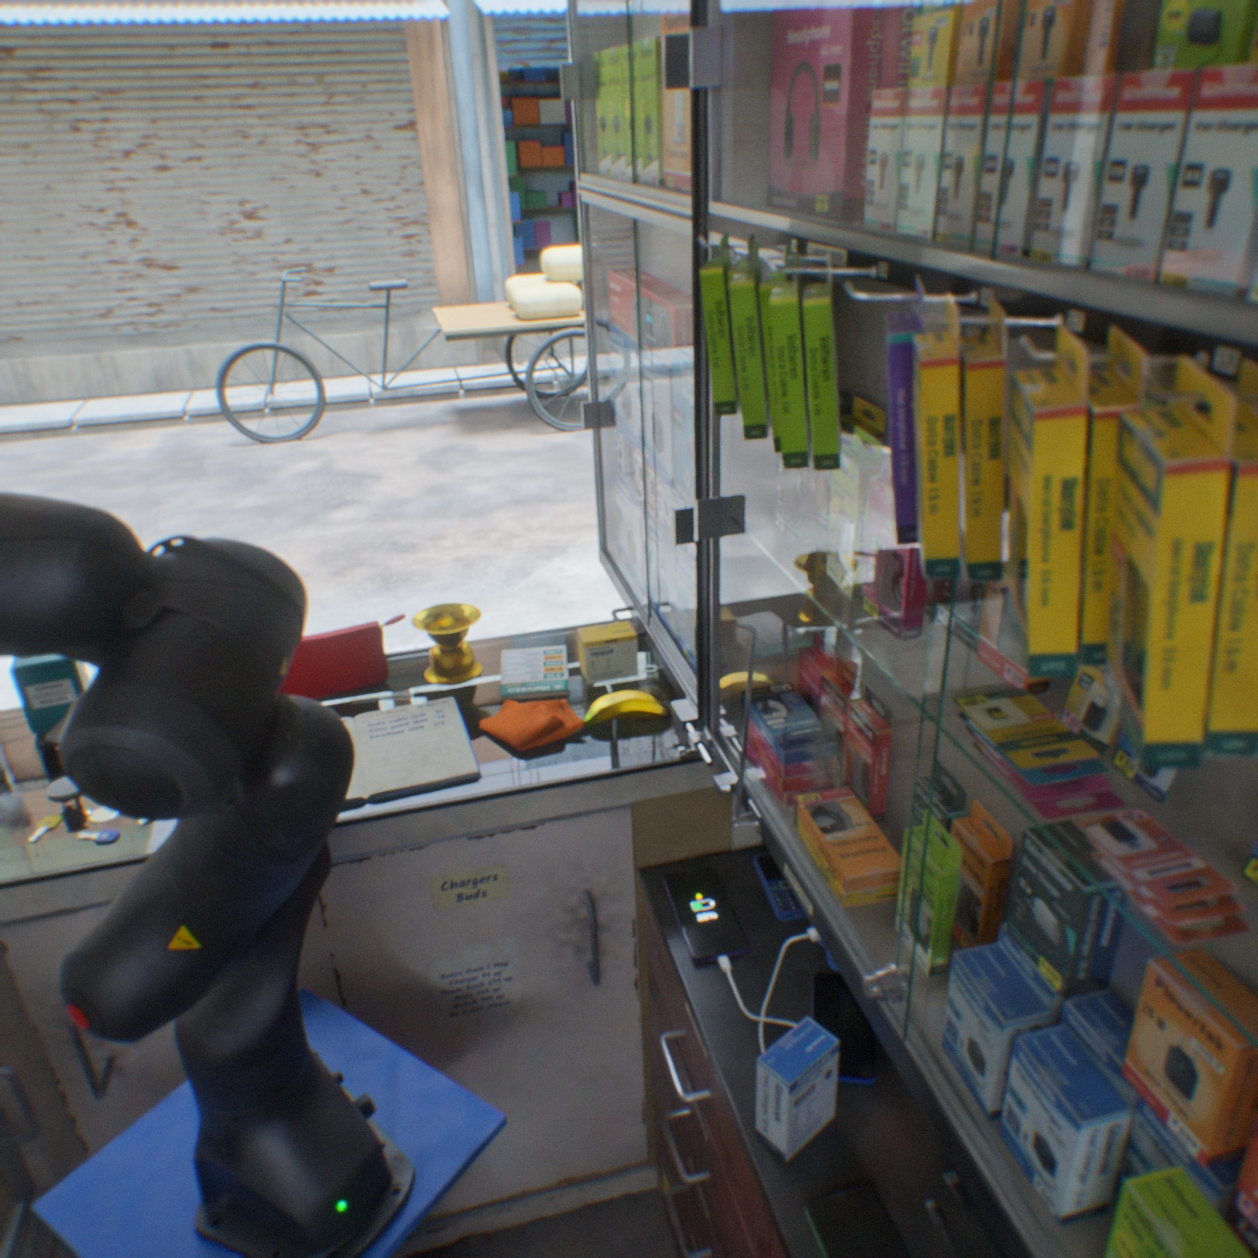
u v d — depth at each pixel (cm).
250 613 70.0
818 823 104.3
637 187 134.2
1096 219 58.8
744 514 125.2
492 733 147.3
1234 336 44.9
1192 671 41.5
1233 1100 66.6
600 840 145.1
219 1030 93.9
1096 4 66.1
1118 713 47.4
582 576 495.0
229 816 74.0
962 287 64.0
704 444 120.4
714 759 136.2
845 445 110.4
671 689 157.8
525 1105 164.2
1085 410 44.8
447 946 146.4
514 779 138.0
